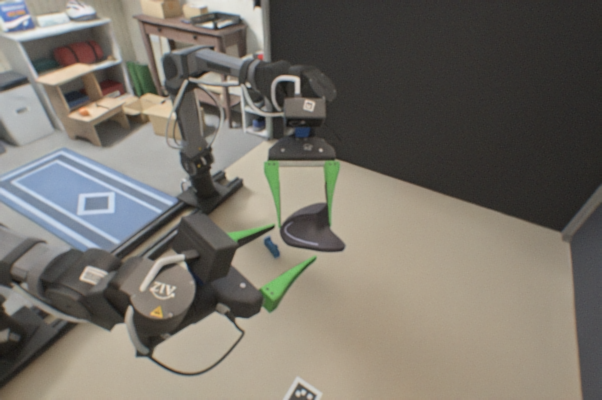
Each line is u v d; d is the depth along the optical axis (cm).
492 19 78.1
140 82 324.0
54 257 32.8
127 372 64.9
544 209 97.4
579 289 80.2
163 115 264.2
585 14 69.8
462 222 101.3
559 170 89.4
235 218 99.6
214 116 309.6
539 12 73.2
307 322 74.2
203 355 67.9
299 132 56.0
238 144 271.8
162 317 28.2
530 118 85.8
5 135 258.6
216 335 71.3
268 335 71.6
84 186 222.5
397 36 90.8
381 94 102.6
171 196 217.2
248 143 273.5
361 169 121.8
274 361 67.4
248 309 38.5
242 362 67.1
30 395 61.3
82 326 71.9
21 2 234.3
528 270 87.6
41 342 65.3
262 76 59.2
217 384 63.7
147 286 29.0
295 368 66.5
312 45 104.9
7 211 202.4
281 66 59.4
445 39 85.4
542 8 72.6
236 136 281.9
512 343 71.9
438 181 109.8
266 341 70.6
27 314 69.8
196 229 33.6
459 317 76.3
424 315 76.5
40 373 64.3
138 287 28.8
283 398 62.2
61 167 238.5
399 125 105.4
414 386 64.5
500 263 89.2
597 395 59.9
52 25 257.3
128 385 63.1
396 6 86.7
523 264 89.2
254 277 83.2
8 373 61.0
